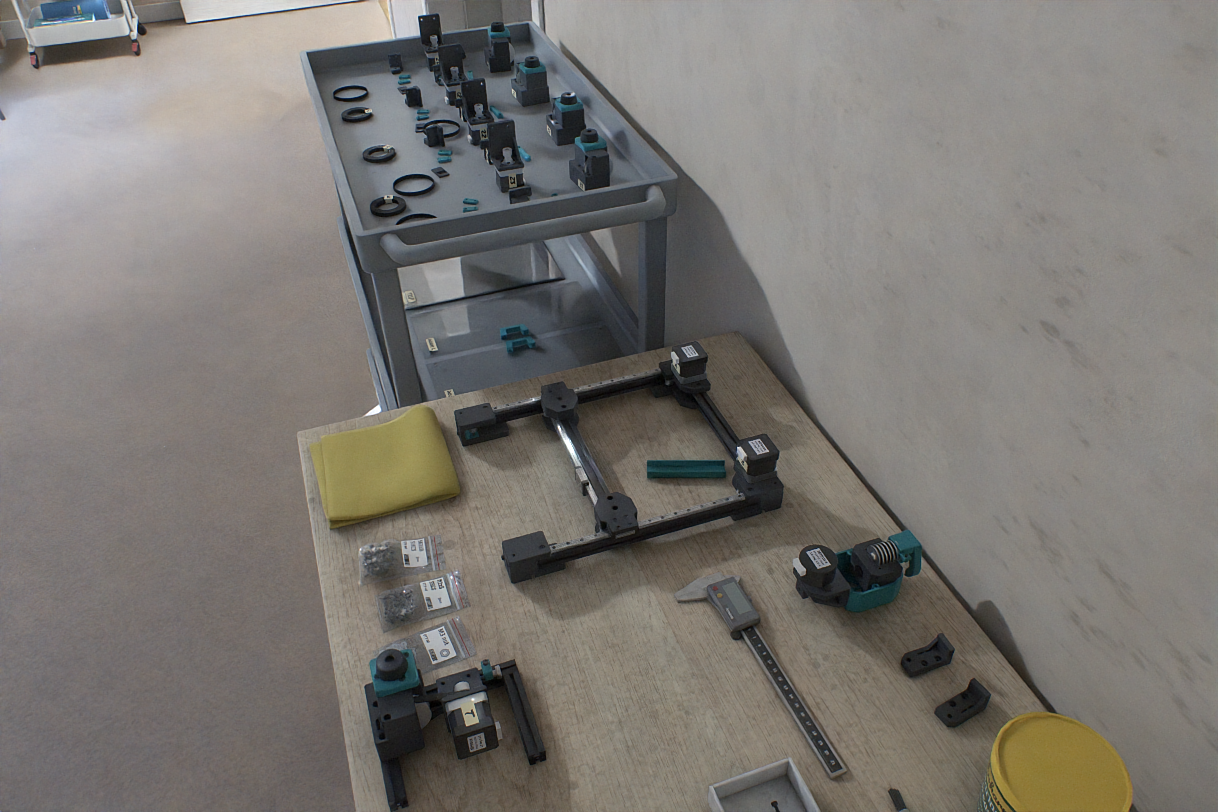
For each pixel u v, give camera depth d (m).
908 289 0.938
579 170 1.381
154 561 1.993
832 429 1.157
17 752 1.657
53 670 1.787
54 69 4.271
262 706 1.719
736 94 1.196
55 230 3.112
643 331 1.500
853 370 1.077
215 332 2.641
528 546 0.973
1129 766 0.793
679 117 1.387
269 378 2.474
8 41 4.579
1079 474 0.770
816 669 0.891
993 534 0.898
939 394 0.929
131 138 3.670
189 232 3.085
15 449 2.276
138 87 4.082
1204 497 0.659
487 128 1.372
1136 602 0.743
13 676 1.779
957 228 0.845
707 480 1.090
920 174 0.878
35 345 2.609
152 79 4.152
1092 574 0.782
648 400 1.204
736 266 1.316
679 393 1.199
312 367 2.507
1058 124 0.707
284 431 2.309
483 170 1.450
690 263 1.478
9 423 2.352
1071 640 0.826
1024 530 0.853
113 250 3.004
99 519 2.091
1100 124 0.670
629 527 0.984
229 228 3.100
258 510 2.103
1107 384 0.719
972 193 0.815
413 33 3.719
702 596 0.955
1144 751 0.772
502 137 1.382
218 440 2.288
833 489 1.074
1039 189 0.740
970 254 0.836
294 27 4.660
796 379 1.219
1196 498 0.665
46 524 2.082
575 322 1.729
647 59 1.454
